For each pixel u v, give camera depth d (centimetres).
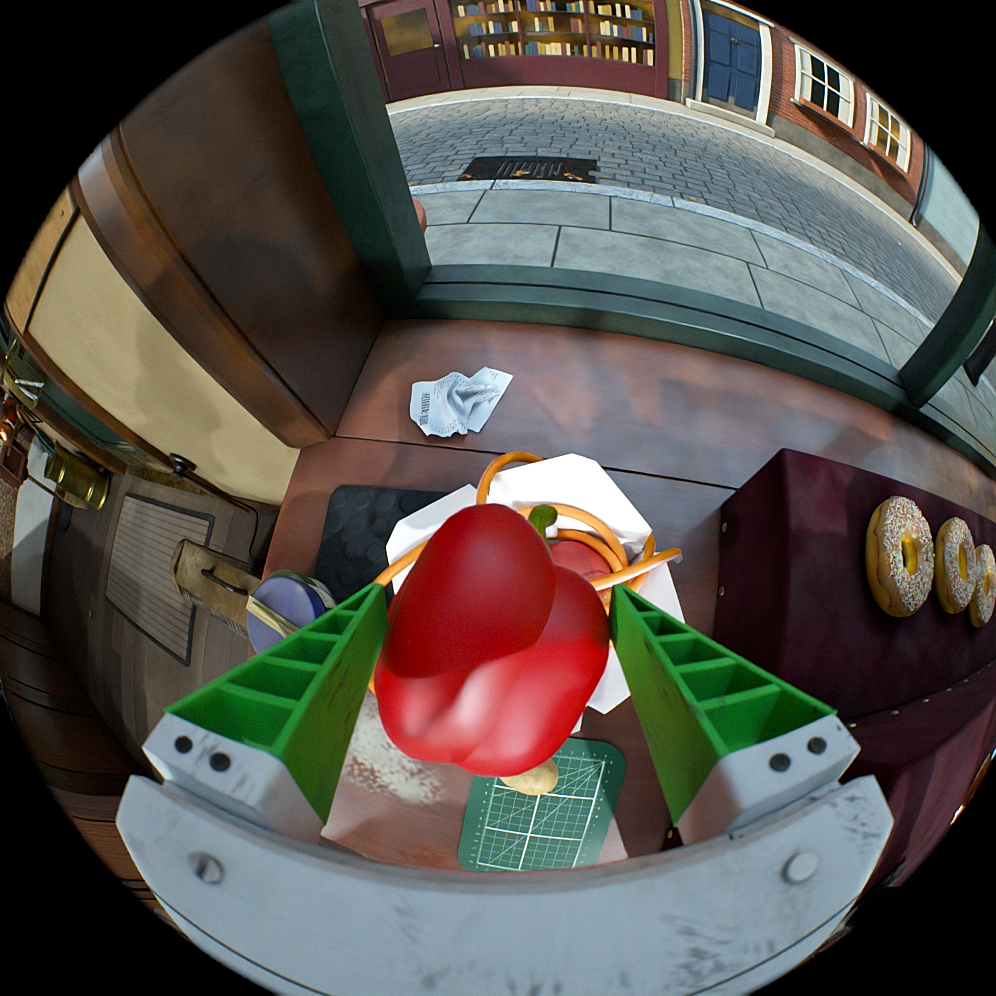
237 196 17.4
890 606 16.9
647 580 26.8
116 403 41.4
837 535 21.4
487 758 9.7
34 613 78.7
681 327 40.5
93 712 72.1
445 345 45.3
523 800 28.3
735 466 37.4
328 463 41.2
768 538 24.7
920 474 34.2
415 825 27.8
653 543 27.5
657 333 42.5
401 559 25.6
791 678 18.7
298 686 7.3
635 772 28.5
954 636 15.8
